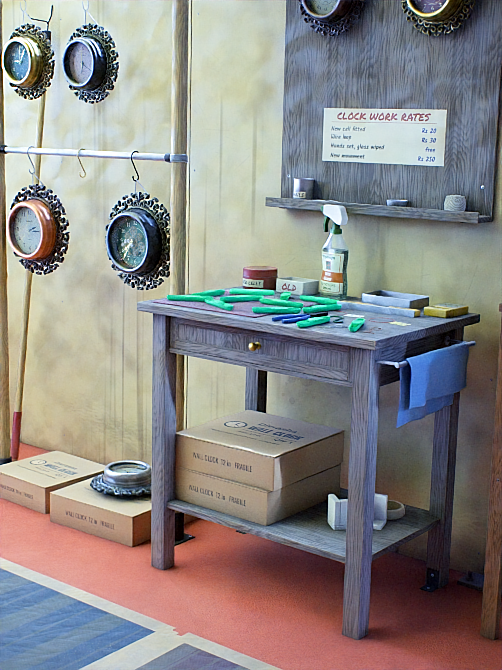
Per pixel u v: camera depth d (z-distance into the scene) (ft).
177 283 10.415
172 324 9.769
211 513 9.827
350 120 10.342
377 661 8.558
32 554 10.501
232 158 11.338
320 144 10.590
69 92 12.698
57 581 9.887
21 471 12.024
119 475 11.180
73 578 9.973
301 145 10.729
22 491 11.776
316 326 8.812
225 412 11.868
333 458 10.231
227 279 11.599
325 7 10.145
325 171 10.596
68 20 12.550
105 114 12.386
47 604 9.418
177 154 10.188
